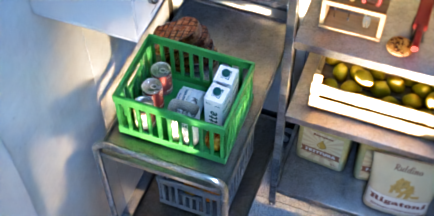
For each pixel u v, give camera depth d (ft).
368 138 8.202
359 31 7.325
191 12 9.004
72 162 7.954
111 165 9.239
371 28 7.348
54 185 7.657
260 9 9.266
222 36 8.740
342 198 9.798
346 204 9.739
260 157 10.231
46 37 6.515
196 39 7.976
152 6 6.000
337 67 8.597
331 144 9.583
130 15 5.647
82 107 7.780
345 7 7.094
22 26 6.045
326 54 7.289
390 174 8.894
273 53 8.555
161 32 8.196
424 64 7.087
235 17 8.938
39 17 6.283
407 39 7.250
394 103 8.249
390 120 8.106
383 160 8.820
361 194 9.832
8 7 5.745
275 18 8.854
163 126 7.843
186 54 8.117
